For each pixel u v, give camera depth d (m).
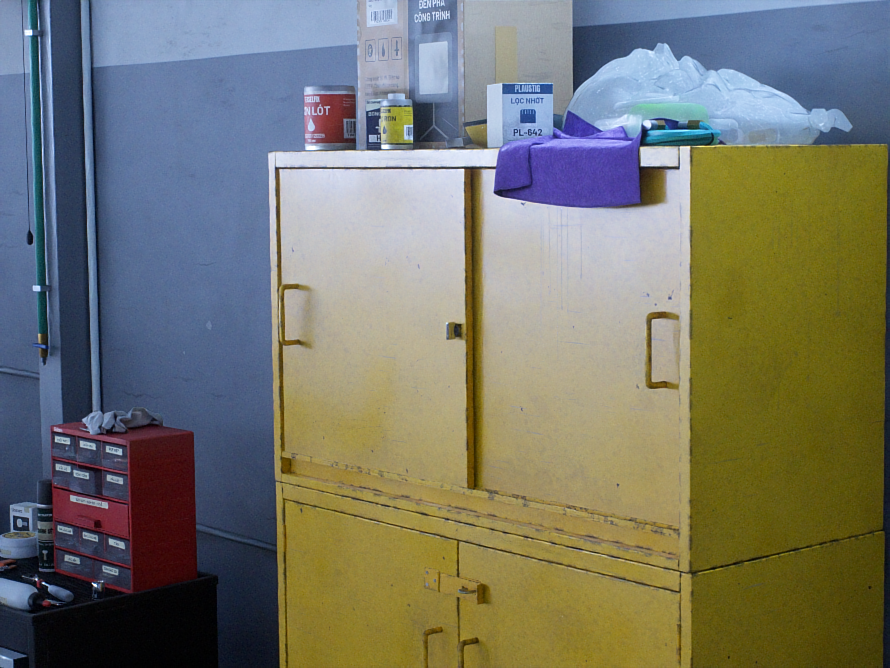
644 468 2.690
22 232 5.065
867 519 2.854
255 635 4.317
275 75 4.096
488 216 2.913
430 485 3.034
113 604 3.754
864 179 2.793
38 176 4.719
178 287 4.468
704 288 2.578
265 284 4.183
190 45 4.352
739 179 2.610
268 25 4.103
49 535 4.053
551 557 2.818
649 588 2.665
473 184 2.935
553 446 2.836
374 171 3.095
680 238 2.568
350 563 3.219
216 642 3.960
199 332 4.410
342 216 3.172
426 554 3.055
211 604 3.944
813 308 2.735
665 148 2.578
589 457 2.776
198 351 4.420
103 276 4.742
